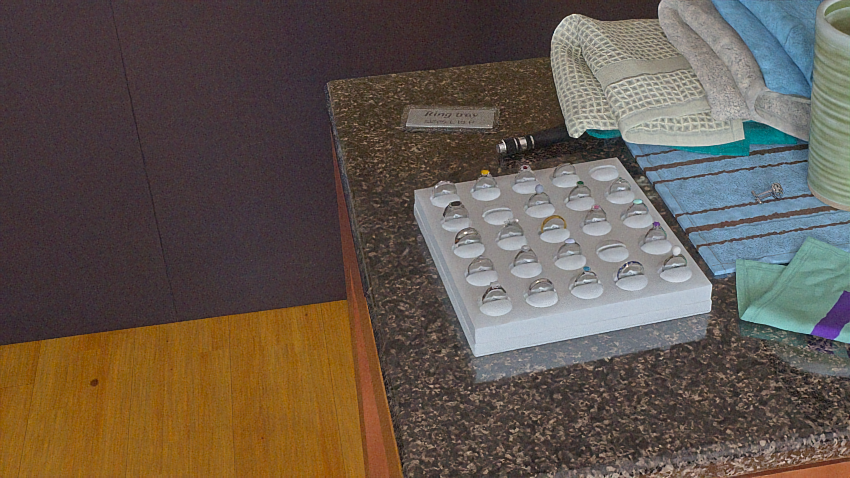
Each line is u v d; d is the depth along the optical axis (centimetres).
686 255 86.2
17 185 209.3
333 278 233.4
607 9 209.1
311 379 217.7
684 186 98.5
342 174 104.1
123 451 203.6
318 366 220.7
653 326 83.7
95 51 197.2
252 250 226.2
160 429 207.9
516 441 74.6
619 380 79.0
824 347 80.9
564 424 75.7
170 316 232.0
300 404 212.0
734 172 100.0
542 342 82.3
